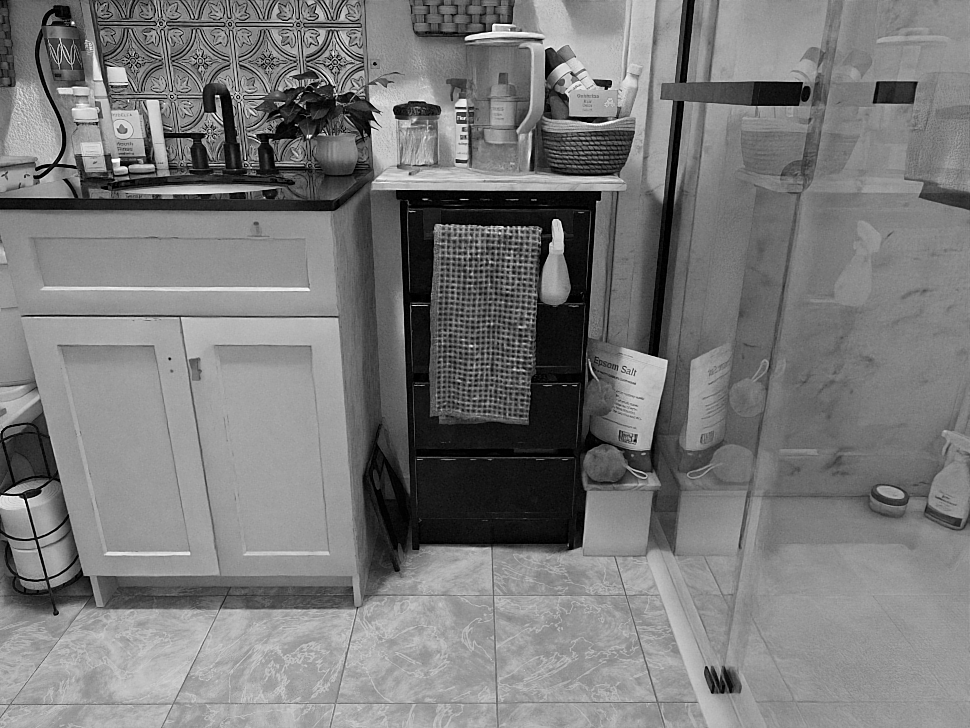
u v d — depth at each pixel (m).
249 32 1.587
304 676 1.415
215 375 1.372
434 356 1.529
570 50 1.532
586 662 1.454
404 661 1.453
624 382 1.692
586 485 1.682
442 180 1.450
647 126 1.667
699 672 1.421
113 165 1.535
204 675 1.415
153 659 1.454
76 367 1.370
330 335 1.344
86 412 1.405
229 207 1.236
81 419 1.411
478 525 1.807
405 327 1.583
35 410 1.703
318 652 1.475
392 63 1.617
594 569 1.735
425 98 1.645
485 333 1.518
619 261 1.770
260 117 1.653
